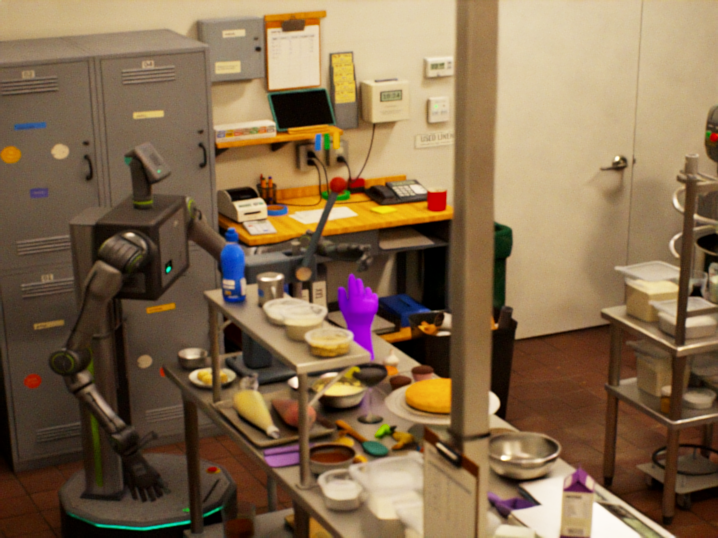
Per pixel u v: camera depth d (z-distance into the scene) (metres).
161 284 5.058
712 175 7.658
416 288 7.175
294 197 6.733
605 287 7.628
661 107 7.388
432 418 4.334
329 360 4.044
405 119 6.722
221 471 5.630
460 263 3.113
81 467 6.213
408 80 6.781
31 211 5.810
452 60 6.802
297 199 6.719
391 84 6.634
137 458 5.067
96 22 6.122
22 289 5.901
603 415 6.679
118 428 5.024
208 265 6.191
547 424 6.590
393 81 6.667
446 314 6.445
